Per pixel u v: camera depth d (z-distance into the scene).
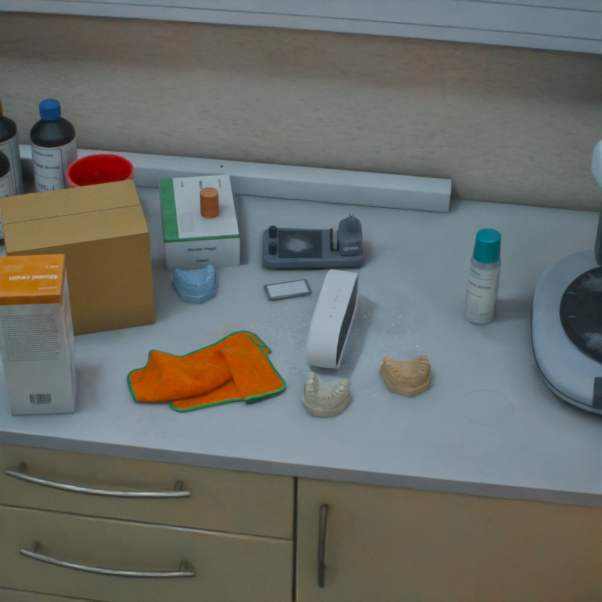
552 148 2.245
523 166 2.274
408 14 2.073
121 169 2.250
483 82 2.191
